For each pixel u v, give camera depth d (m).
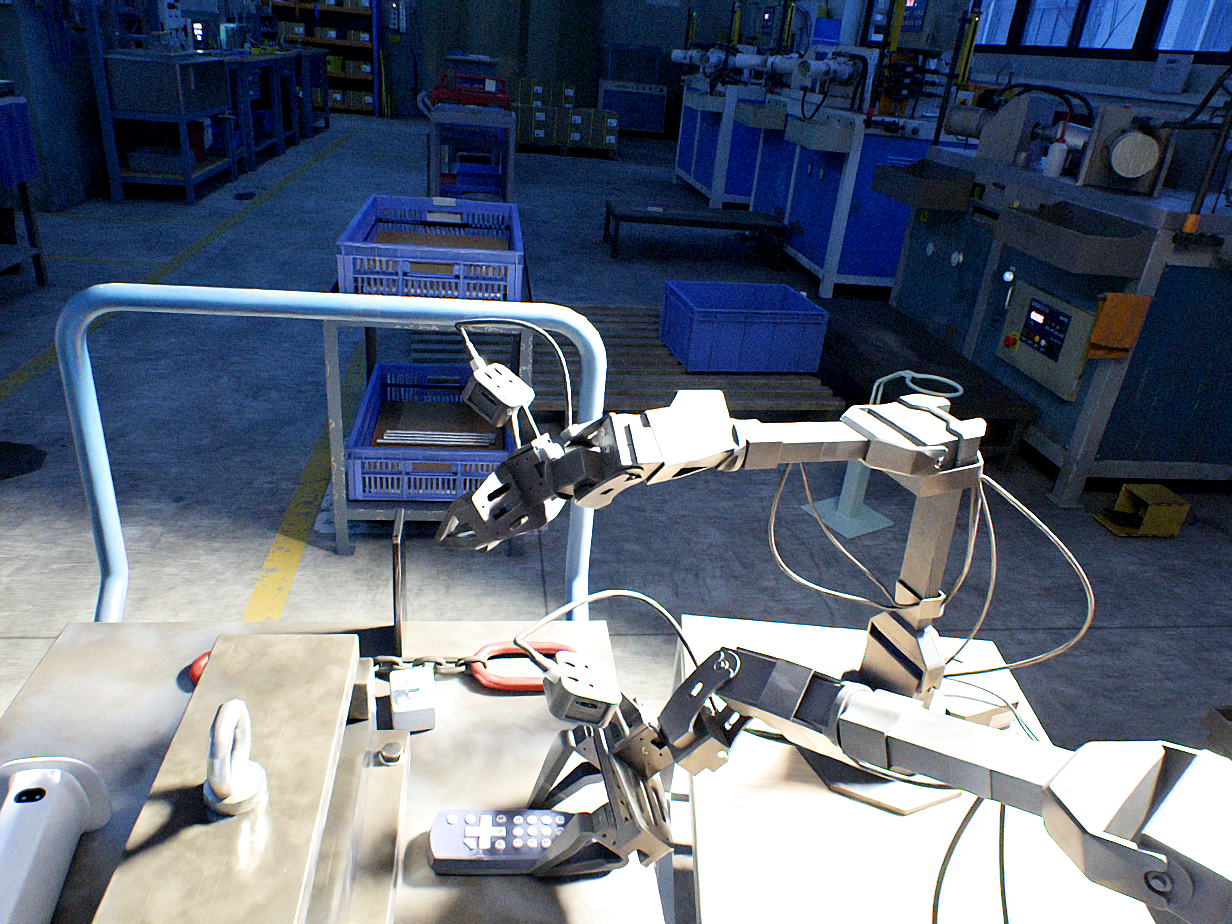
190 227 5.017
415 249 1.854
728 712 0.664
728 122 6.790
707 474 2.714
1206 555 2.539
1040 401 2.876
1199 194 2.299
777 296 3.516
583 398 0.887
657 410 0.707
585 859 0.635
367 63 11.460
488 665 0.859
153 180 5.474
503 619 1.949
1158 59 4.587
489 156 9.013
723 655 0.636
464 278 1.897
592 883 0.657
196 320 3.564
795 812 0.936
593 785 0.745
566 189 7.512
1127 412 2.632
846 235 4.707
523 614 1.973
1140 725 1.819
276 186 6.419
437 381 2.887
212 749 0.455
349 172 7.289
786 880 0.856
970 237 3.319
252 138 6.851
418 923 0.613
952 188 3.286
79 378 0.805
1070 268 2.402
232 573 2.005
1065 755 0.474
